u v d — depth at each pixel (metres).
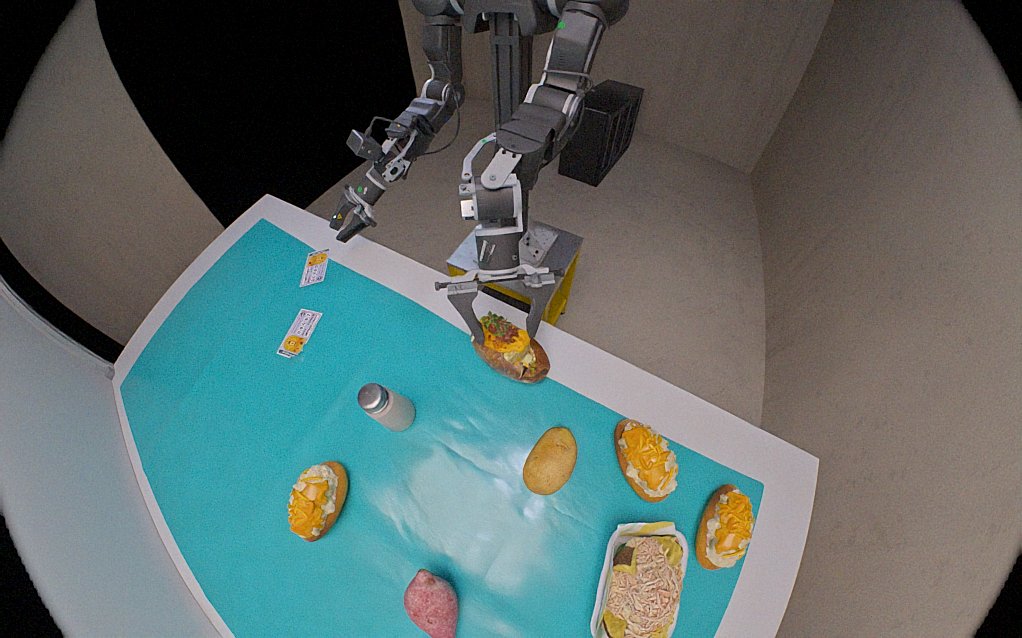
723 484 0.368
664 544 0.293
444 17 0.385
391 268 0.585
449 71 0.468
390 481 0.379
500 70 0.449
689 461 0.391
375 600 0.292
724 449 0.397
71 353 0.288
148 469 0.329
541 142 0.322
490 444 0.411
